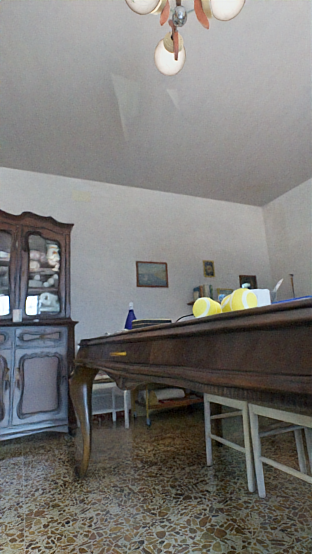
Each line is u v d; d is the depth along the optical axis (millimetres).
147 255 3917
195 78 2429
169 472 1875
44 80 2368
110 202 3869
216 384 591
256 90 2585
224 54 2244
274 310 528
